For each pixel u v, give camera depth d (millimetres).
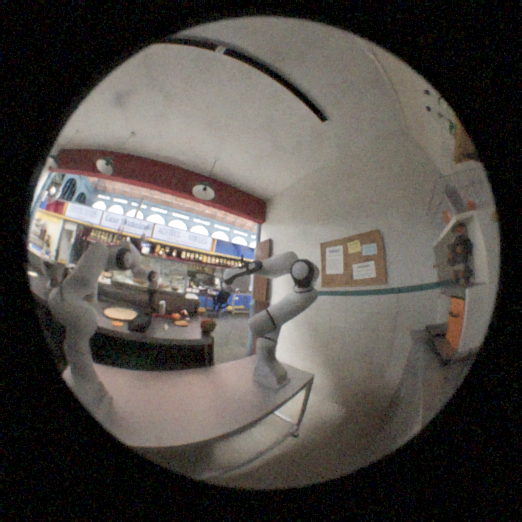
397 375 370
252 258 6419
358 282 918
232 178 1800
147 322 558
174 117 710
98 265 221
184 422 138
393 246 723
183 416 163
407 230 628
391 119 458
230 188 1943
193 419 166
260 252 2090
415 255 560
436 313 319
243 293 5823
